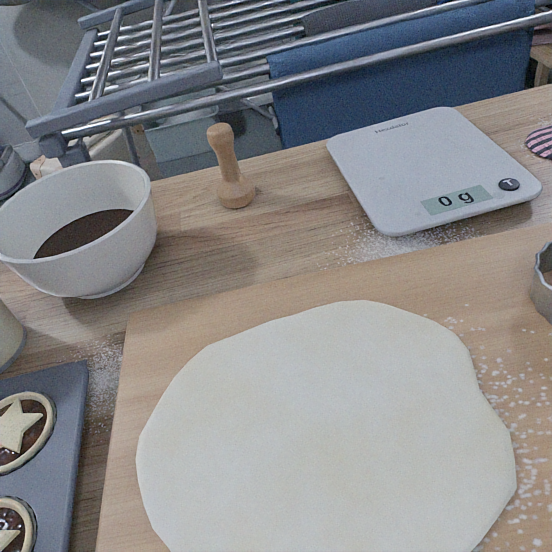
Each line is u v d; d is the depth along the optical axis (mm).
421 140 548
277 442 317
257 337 383
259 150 2467
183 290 468
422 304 382
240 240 508
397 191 489
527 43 784
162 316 426
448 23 756
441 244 449
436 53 775
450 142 534
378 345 357
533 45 1616
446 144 533
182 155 2539
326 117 816
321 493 289
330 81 777
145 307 461
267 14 970
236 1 1070
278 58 760
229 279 468
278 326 387
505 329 352
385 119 835
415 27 755
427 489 280
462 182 480
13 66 2494
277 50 819
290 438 318
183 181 615
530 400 311
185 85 676
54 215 523
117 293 483
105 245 415
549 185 480
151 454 328
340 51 759
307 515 282
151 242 470
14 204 490
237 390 351
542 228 418
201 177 614
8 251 464
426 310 377
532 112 580
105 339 441
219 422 336
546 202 464
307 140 839
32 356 442
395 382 333
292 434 319
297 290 418
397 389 329
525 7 755
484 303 372
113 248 423
